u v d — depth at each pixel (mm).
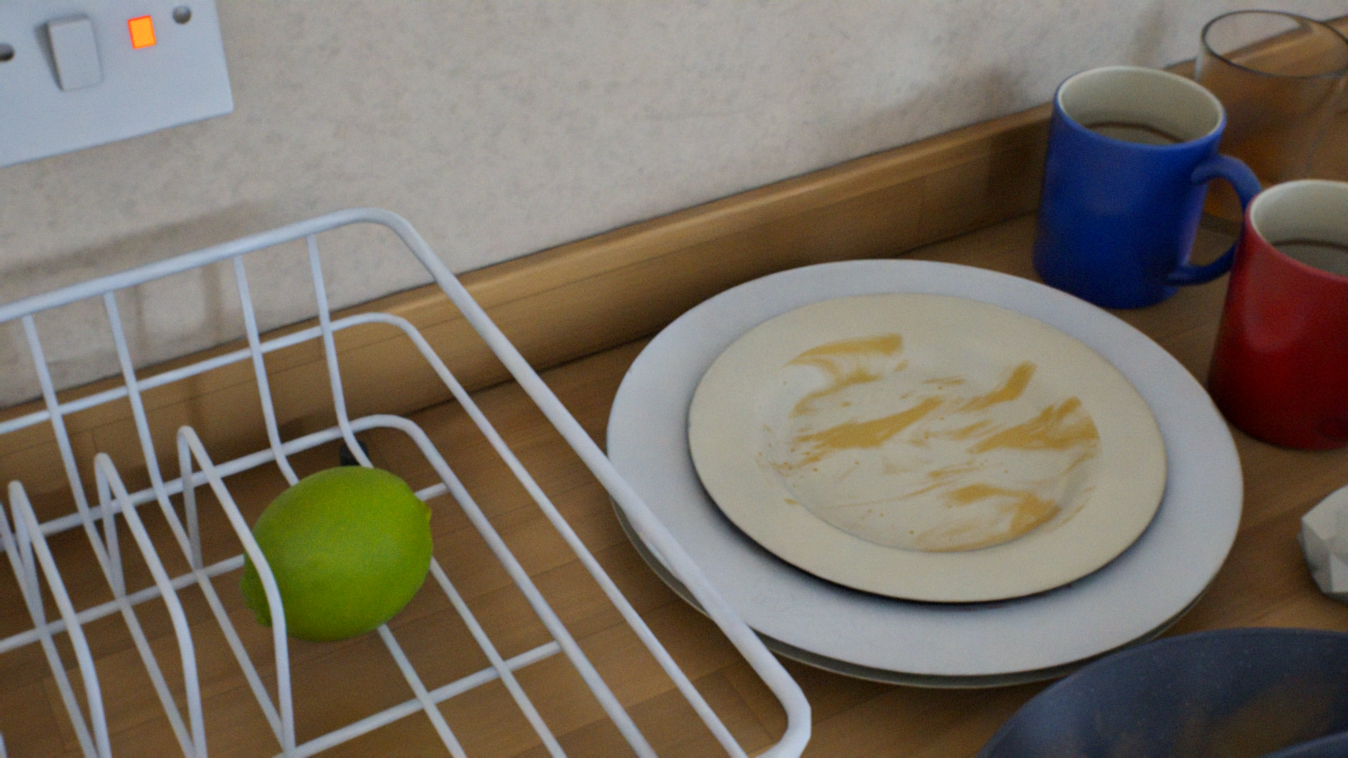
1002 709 621
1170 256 806
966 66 828
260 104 647
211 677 630
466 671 633
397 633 649
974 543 665
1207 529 659
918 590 627
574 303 766
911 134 836
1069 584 638
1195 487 679
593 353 793
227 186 660
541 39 695
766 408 718
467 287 731
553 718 616
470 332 745
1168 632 653
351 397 732
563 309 765
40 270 640
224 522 697
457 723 613
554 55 703
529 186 734
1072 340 750
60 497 685
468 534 693
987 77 840
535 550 686
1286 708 588
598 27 706
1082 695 569
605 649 643
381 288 725
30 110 572
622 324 789
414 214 712
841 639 612
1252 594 670
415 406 753
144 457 694
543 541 690
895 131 829
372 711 618
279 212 678
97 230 642
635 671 634
